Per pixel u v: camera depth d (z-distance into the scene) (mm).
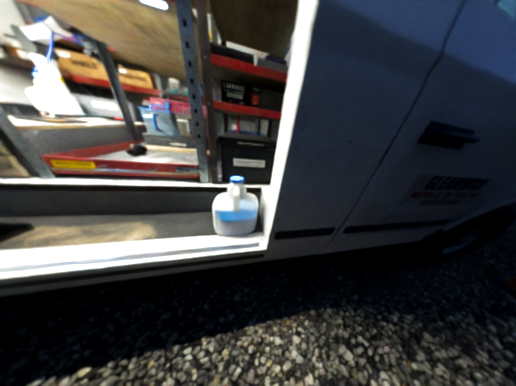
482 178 589
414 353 677
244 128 1883
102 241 472
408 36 258
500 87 364
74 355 538
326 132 317
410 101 324
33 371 499
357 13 224
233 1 482
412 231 755
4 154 437
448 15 263
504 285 1088
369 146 365
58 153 505
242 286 849
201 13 367
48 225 502
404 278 1050
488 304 956
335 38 237
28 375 493
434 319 827
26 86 923
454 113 372
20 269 365
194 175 617
